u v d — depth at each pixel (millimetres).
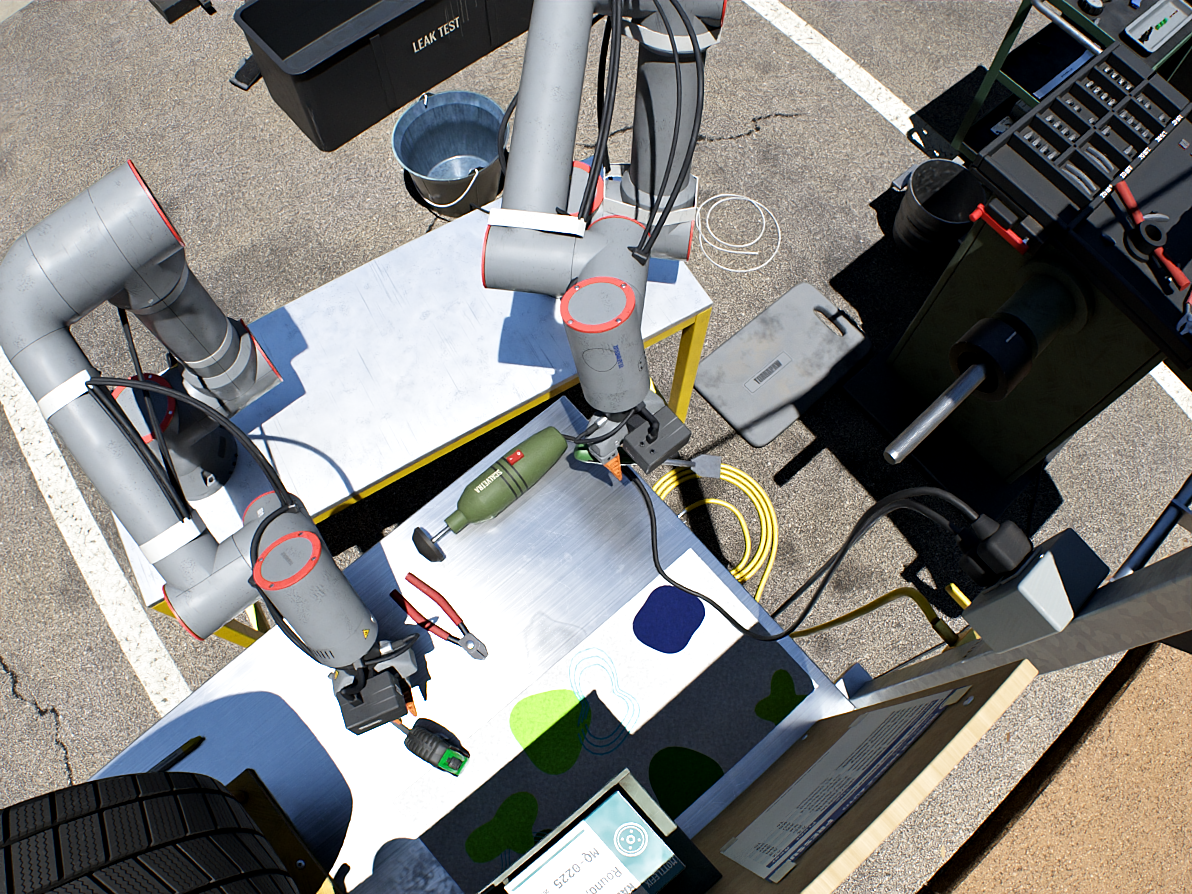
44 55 2770
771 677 1180
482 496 1210
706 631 1202
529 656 1193
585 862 718
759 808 924
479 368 1465
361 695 936
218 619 938
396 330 1489
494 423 1462
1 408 2272
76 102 2675
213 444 1346
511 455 1225
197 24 2789
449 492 1273
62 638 2049
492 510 1218
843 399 2293
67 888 578
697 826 1116
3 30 2835
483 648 1185
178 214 2495
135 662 2034
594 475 1284
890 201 2518
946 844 1903
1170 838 1798
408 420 1432
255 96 2656
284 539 906
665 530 1256
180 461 1280
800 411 2245
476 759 1139
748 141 2587
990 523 670
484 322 1495
